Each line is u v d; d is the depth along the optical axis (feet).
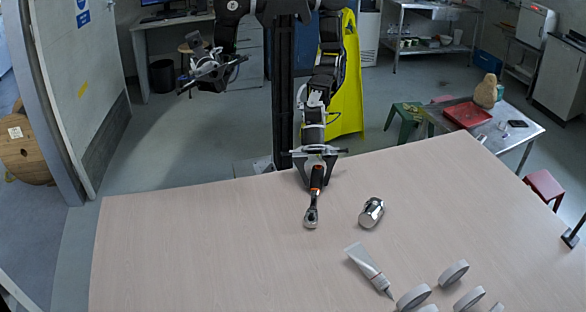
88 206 5.127
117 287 1.651
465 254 2.004
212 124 8.010
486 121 5.482
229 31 2.845
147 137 7.372
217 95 9.414
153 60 9.955
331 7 2.940
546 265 1.737
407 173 2.868
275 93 3.289
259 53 9.224
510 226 2.181
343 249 1.999
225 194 2.586
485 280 1.765
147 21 7.880
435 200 2.541
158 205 2.401
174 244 2.076
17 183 5.193
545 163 6.589
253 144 7.326
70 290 3.409
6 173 5.302
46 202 4.945
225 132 7.714
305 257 2.069
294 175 2.836
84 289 3.523
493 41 13.058
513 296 1.584
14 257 3.475
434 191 2.641
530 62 11.057
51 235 4.256
